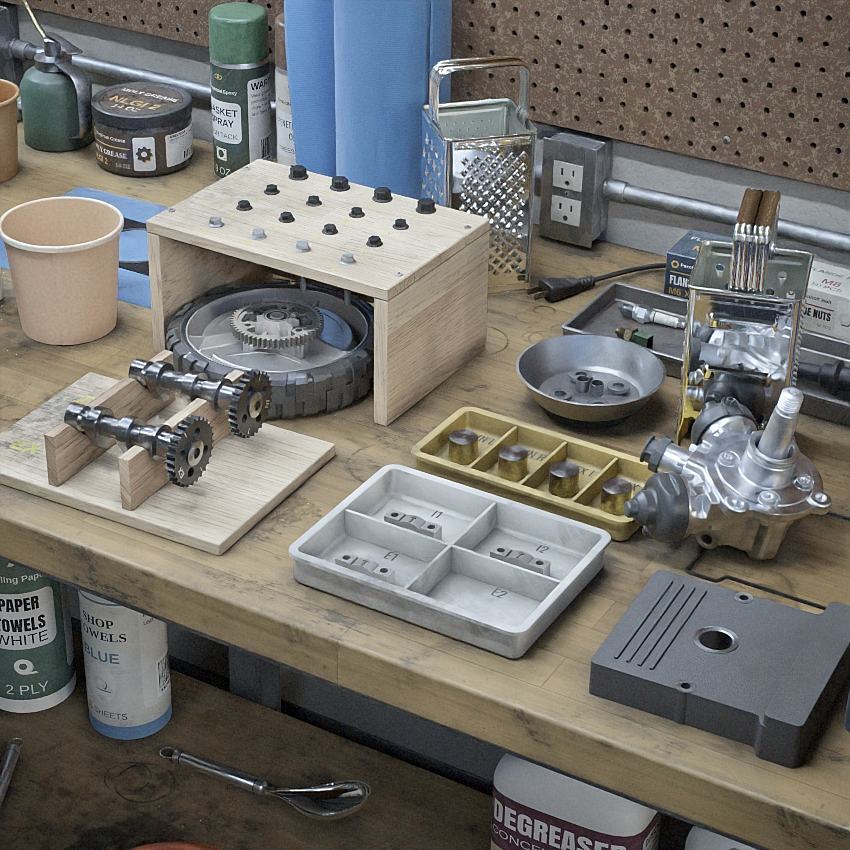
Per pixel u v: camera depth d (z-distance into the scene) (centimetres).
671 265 194.9
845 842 129.9
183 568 154.3
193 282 185.5
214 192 184.3
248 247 173.9
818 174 191.5
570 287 195.9
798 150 191.5
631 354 179.5
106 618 239.0
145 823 235.2
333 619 148.7
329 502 163.0
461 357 183.0
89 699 248.5
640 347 179.1
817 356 185.7
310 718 266.9
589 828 209.4
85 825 234.7
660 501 152.0
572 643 146.6
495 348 187.0
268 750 247.2
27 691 251.0
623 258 204.7
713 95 193.6
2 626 245.9
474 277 180.7
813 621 144.6
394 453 169.9
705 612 145.4
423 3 194.5
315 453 167.4
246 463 165.8
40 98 223.9
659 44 194.2
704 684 137.9
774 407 163.8
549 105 203.7
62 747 247.1
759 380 162.7
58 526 159.2
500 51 203.9
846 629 142.3
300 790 238.5
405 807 238.3
